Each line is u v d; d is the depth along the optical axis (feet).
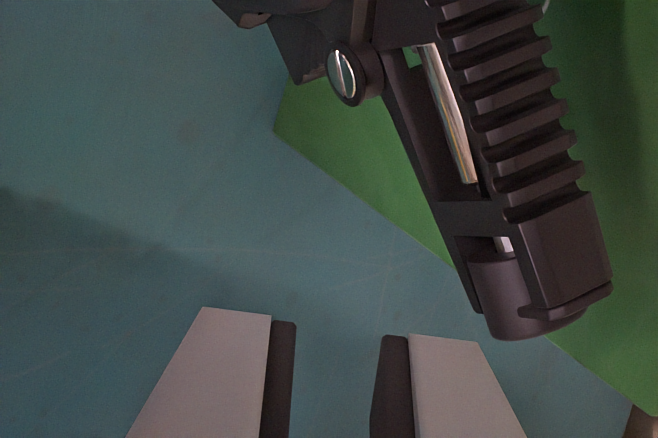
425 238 1.182
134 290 1.313
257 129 1.312
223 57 1.267
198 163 1.295
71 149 1.229
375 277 1.446
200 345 0.425
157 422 0.377
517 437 0.396
